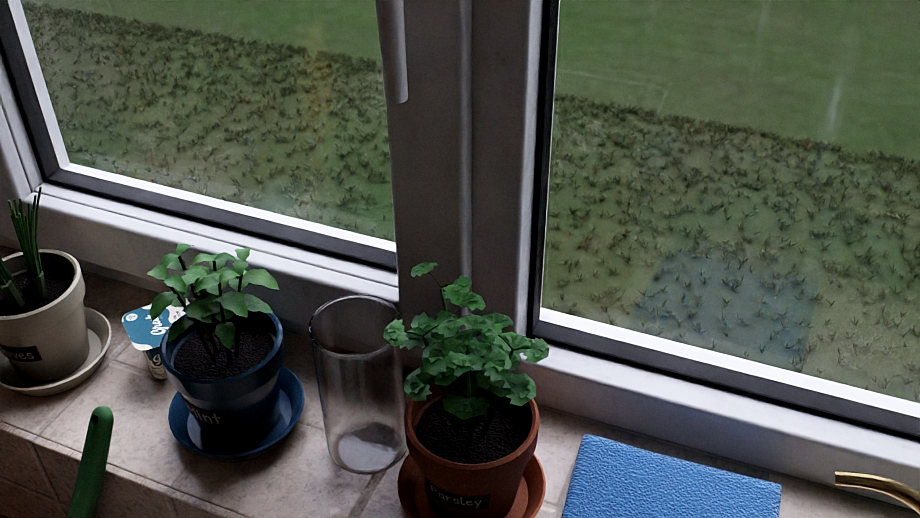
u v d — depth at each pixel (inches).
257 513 27.75
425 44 23.51
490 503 25.99
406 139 25.60
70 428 30.54
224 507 27.97
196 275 26.88
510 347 23.58
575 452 29.62
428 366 23.02
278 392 29.77
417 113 24.92
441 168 25.72
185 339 29.52
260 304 27.72
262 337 29.57
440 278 28.30
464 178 25.74
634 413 29.69
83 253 35.14
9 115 33.40
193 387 27.14
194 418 29.47
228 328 26.85
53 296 31.30
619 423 30.24
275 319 29.17
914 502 20.72
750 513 26.48
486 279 28.75
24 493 33.00
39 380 31.89
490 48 23.83
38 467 31.07
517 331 29.76
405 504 27.04
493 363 23.01
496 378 22.69
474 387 24.41
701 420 28.71
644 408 29.38
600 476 27.60
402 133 25.53
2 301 31.10
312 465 29.26
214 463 29.33
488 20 23.36
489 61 24.07
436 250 27.66
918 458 26.71
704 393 29.00
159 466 29.23
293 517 27.63
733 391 28.99
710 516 26.43
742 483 27.38
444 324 23.36
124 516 30.57
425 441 25.99
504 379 23.41
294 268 31.20
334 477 28.87
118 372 32.70
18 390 30.96
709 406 28.54
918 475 26.57
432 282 28.54
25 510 33.97
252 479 28.81
